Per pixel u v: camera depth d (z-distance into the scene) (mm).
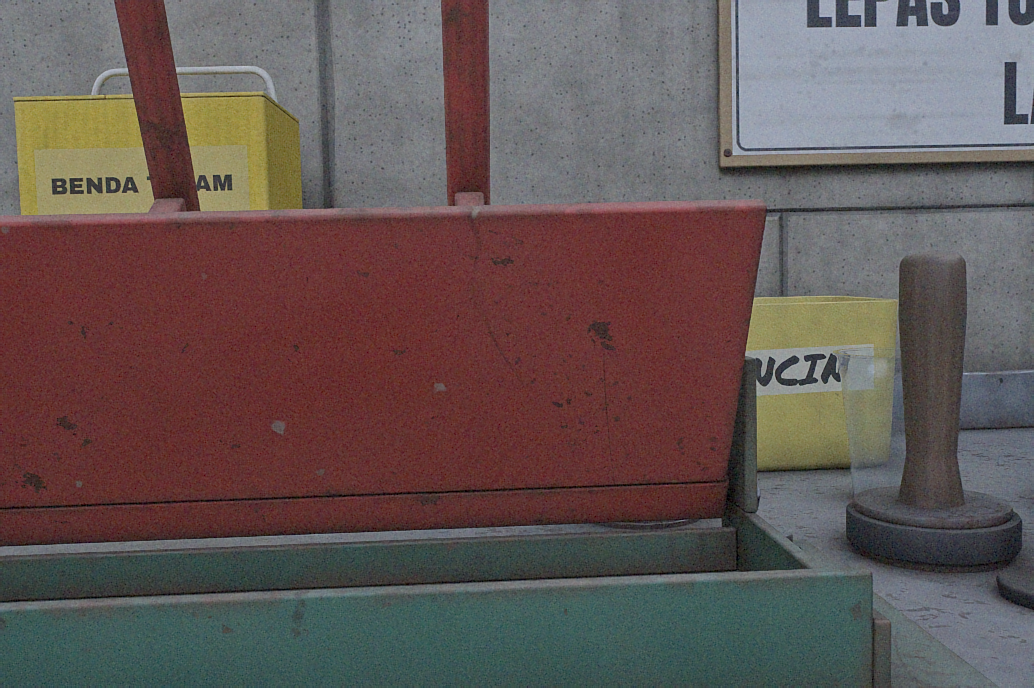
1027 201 872
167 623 297
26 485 429
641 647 305
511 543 454
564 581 305
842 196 861
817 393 701
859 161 848
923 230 868
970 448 777
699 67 846
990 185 868
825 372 699
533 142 842
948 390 486
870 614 309
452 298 393
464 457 436
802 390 699
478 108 389
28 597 443
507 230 379
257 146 662
